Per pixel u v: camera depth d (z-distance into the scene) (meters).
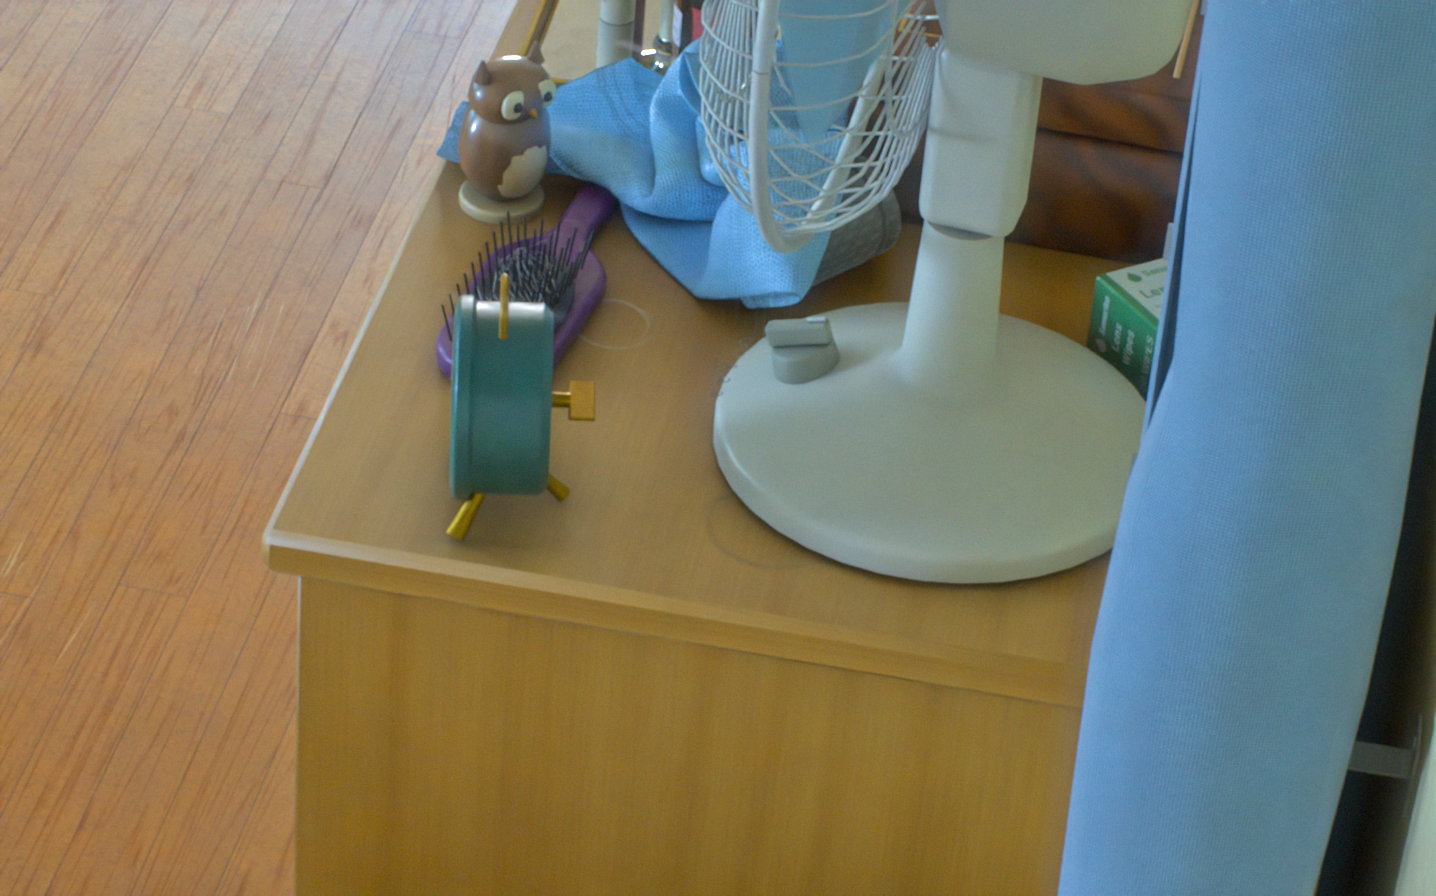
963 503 1.835
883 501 1.835
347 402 1.915
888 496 1.836
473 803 1.910
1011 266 2.056
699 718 1.857
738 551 1.841
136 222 3.558
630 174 2.048
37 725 2.986
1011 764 1.840
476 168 2.036
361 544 1.825
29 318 3.423
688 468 1.891
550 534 1.841
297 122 3.716
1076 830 1.154
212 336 3.421
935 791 1.856
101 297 3.457
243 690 3.038
